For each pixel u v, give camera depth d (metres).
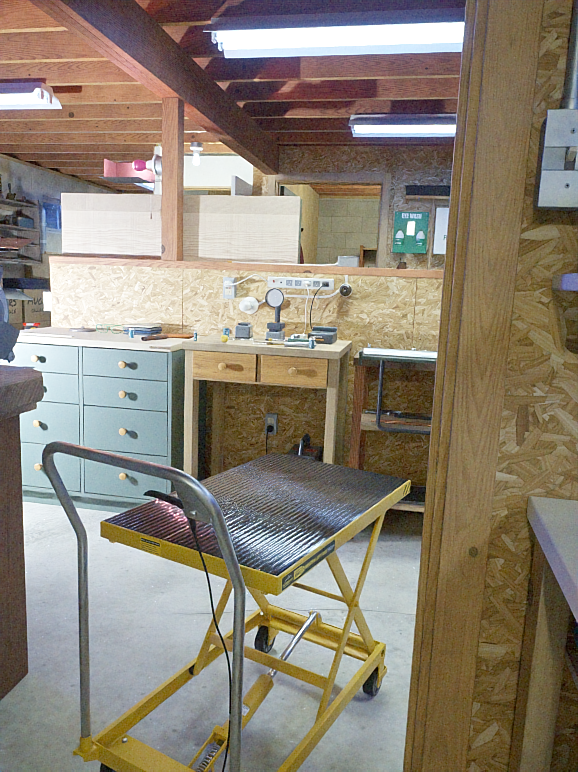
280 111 4.364
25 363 3.020
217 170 5.908
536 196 0.752
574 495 0.823
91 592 2.315
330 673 1.523
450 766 0.905
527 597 0.858
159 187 5.607
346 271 3.138
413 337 3.126
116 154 6.322
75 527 1.256
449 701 0.889
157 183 5.604
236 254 3.332
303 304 3.211
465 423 0.822
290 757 1.356
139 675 1.847
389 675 1.896
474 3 0.788
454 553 0.853
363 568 1.624
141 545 1.305
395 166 5.178
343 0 2.669
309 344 2.738
